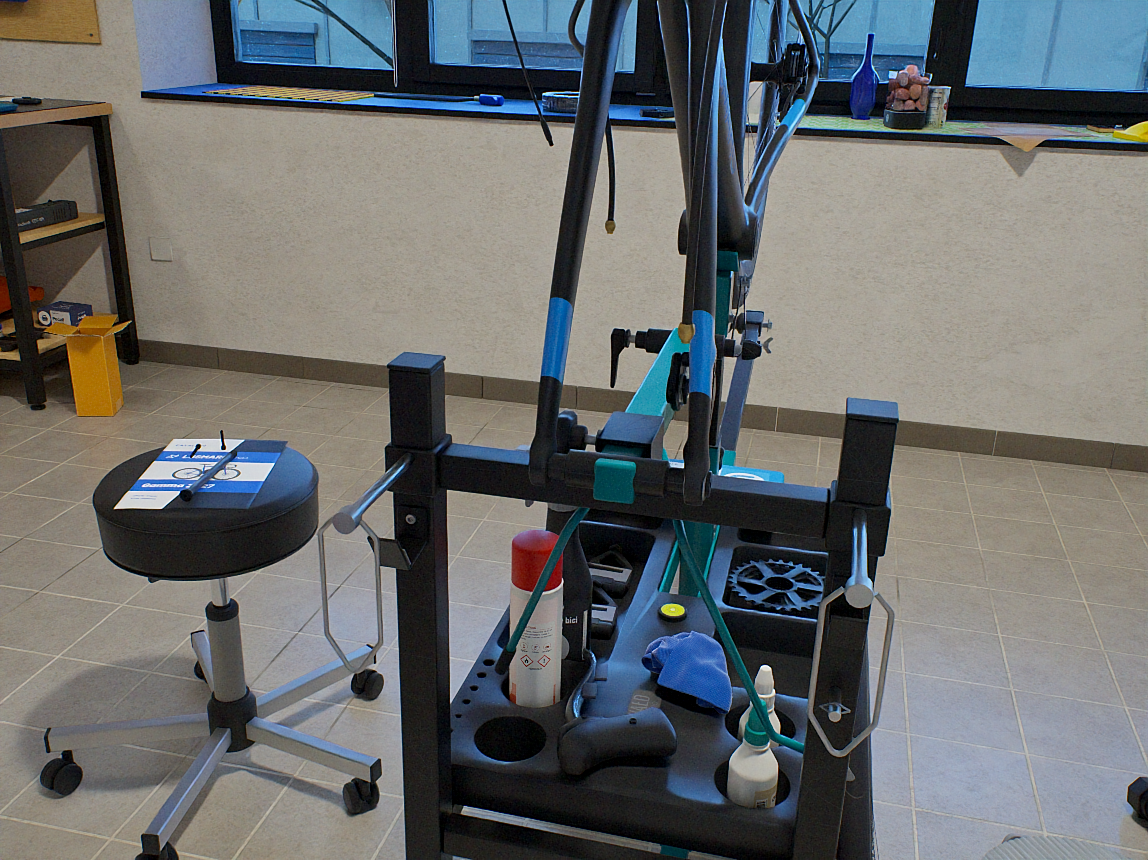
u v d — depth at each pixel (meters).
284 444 1.815
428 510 0.869
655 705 1.093
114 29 3.538
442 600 0.918
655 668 1.140
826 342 3.343
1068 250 3.089
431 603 0.901
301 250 3.656
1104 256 3.073
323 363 3.777
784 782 1.005
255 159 3.580
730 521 0.813
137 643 2.252
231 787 1.854
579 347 3.541
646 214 3.336
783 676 1.228
